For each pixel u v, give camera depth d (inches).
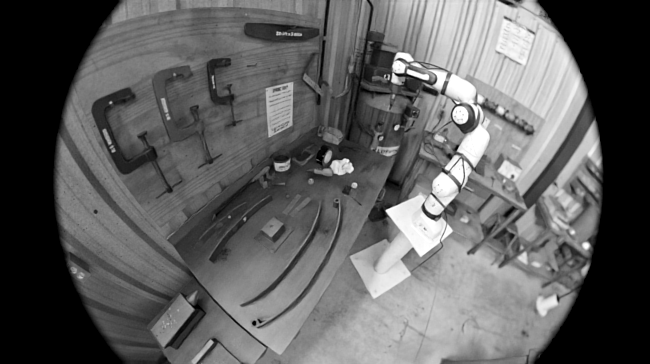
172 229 24.80
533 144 42.42
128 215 16.23
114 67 7.78
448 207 71.05
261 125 33.73
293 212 33.35
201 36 14.99
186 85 17.04
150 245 20.14
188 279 30.07
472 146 22.30
